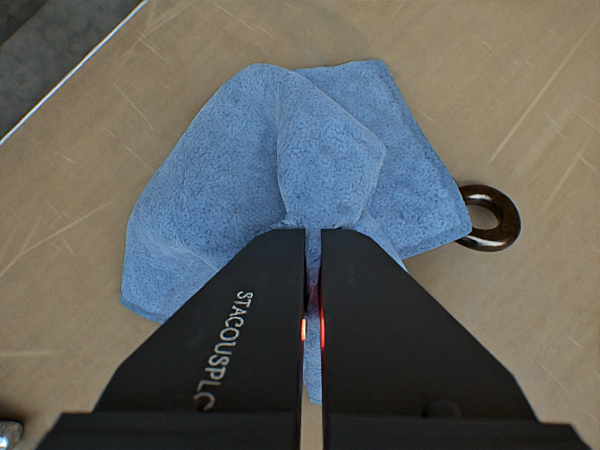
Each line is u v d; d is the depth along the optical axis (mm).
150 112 182
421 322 82
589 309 158
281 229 121
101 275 174
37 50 275
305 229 122
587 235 162
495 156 169
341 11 183
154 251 156
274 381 68
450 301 162
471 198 159
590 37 173
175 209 144
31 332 173
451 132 172
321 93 137
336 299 89
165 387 68
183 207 143
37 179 182
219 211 142
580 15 175
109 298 172
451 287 163
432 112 173
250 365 72
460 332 79
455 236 143
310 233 118
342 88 169
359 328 80
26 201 181
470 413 62
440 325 81
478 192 158
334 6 183
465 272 163
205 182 146
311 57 181
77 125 184
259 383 68
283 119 136
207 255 141
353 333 79
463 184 168
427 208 145
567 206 164
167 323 83
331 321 82
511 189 167
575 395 154
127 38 188
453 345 76
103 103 185
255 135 156
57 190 180
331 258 105
